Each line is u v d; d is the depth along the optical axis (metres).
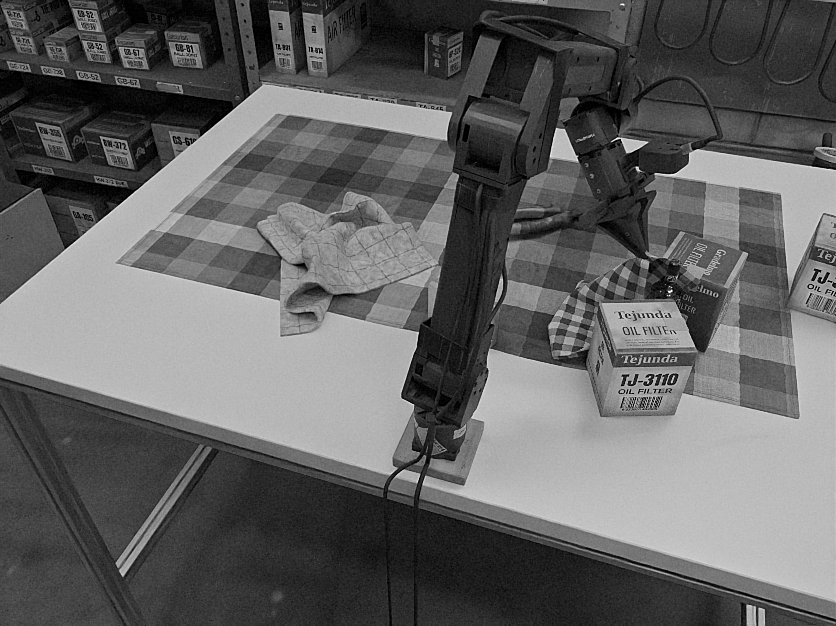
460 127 0.679
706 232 1.215
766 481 0.834
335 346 1.004
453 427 0.802
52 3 2.049
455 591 1.674
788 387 0.945
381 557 1.740
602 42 0.802
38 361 0.981
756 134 2.018
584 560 1.735
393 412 0.913
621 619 1.625
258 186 1.325
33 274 2.212
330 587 1.681
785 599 0.748
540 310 1.061
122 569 1.480
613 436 0.884
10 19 1.996
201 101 2.236
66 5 2.097
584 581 1.694
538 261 1.152
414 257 1.152
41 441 1.159
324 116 1.545
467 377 0.697
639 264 0.926
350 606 1.647
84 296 1.086
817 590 0.733
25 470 1.932
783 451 0.867
